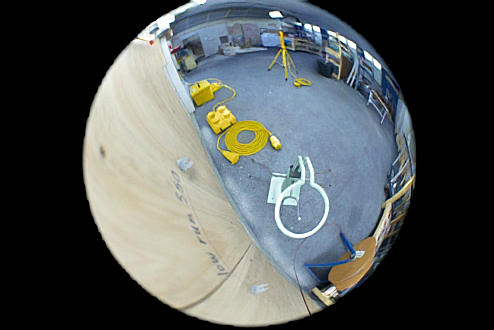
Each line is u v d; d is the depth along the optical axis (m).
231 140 0.963
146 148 0.132
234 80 1.519
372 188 0.555
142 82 0.117
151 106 0.181
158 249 0.053
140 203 0.072
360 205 0.543
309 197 0.694
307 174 0.768
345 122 0.939
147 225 0.064
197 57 4.198
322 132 0.909
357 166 0.706
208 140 1.011
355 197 0.596
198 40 2.987
